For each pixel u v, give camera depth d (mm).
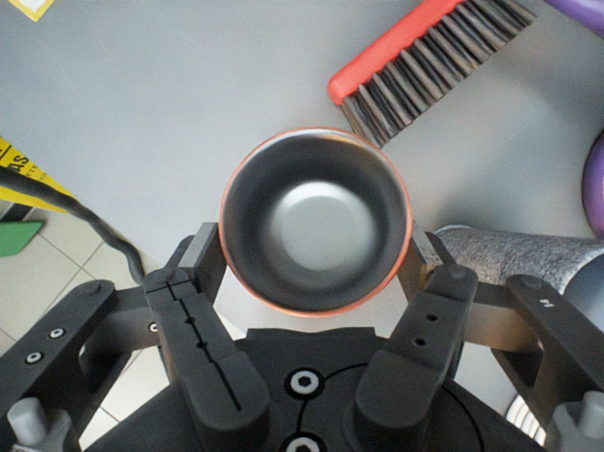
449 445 66
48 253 1183
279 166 158
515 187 304
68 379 89
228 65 295
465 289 106
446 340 80
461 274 110
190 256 126
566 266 147
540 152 304
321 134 146
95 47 292
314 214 174
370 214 169
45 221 1180
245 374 69
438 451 65
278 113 297
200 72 295
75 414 91
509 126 302
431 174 302
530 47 301
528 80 302
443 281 109
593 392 74
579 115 304
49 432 76
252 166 148
